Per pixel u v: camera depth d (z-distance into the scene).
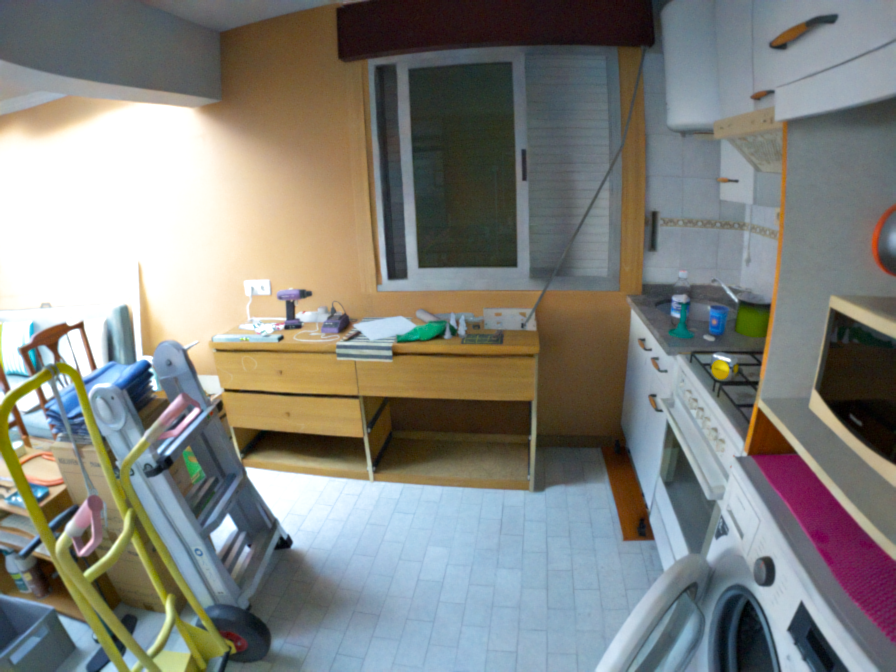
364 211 2.347
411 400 2.627
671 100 1.689
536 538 1.919
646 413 1.948
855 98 0.522
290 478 2.417
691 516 1.544
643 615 0.760
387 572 1.776
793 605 0.625
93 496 0.645
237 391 2.478
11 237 2.861
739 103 1.323
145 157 2.458
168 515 1.306
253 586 1.463
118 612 1.467
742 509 0.878
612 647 0.757
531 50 1.964
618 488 2.169
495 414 2.567
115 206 2.601
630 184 2.084
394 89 2.277
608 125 2.160
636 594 1.559
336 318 2.331
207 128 2.342
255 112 2.274
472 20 1.881
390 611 1.583
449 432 2.650
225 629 1.251
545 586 1.658
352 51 2.011
